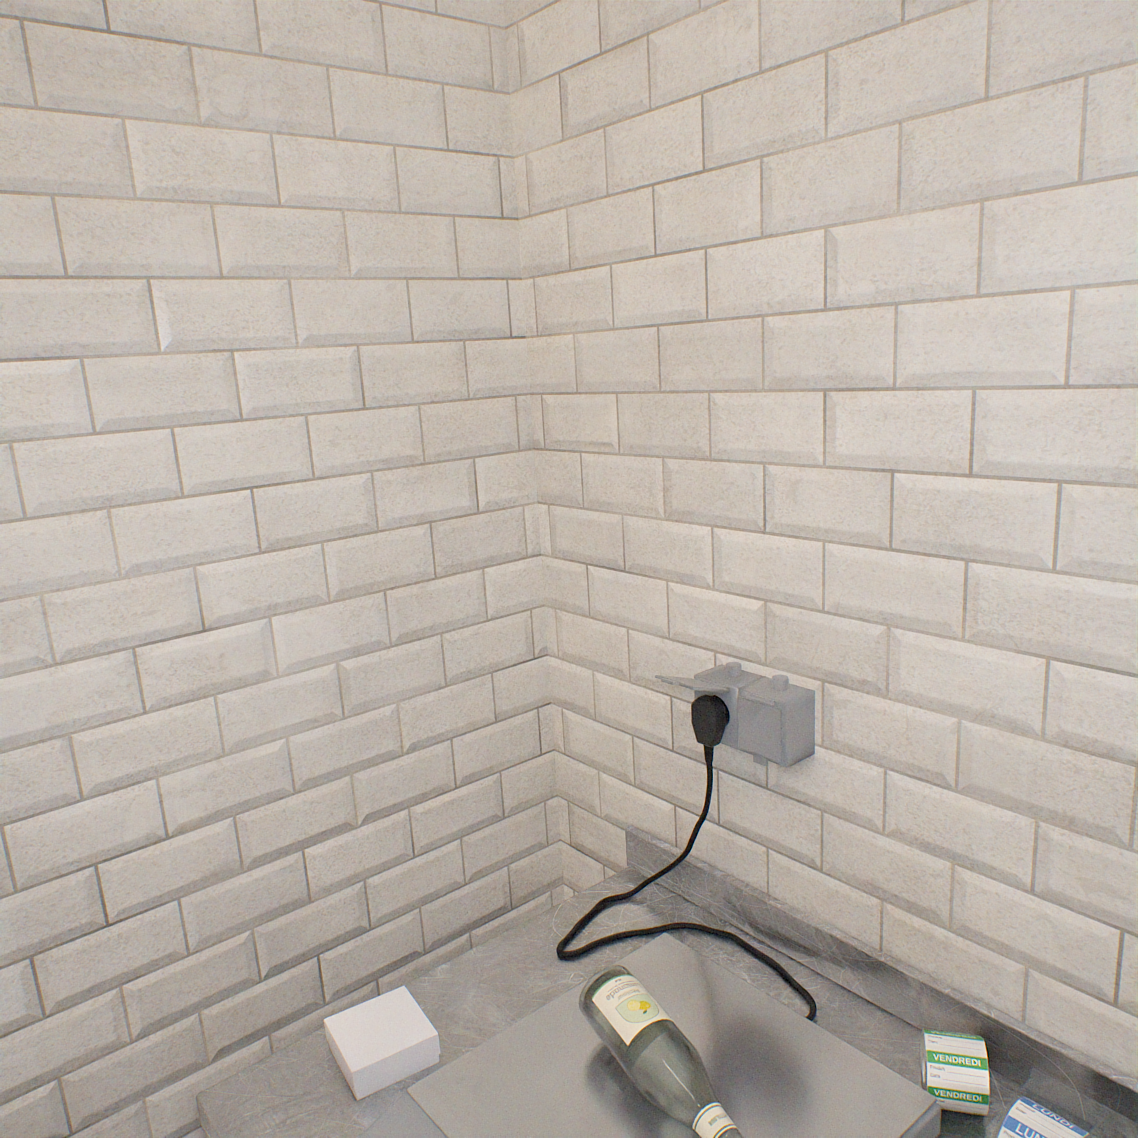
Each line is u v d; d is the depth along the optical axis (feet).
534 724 4.419
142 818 3.303
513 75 3.786
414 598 3.891
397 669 3.888
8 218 2.785
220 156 3.144
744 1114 2.602
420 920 4.157
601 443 3.812
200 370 3.205
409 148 3.579
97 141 2.905
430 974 3.498
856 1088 2.668
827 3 2.672
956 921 2.943
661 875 3.871
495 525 4.102
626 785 4.135
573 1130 2.584
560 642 4.310
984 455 2.576
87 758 3.155
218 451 3.285
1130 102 2.143
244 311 3.271
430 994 3.387
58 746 3.091
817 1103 2.624
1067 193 2.284
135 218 3.006
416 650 3.935
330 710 3.717
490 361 3.959
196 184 3.109
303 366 3.437
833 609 3.076
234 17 3.107
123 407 3.066
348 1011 3.155
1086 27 2.182
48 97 2.805
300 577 3.552
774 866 3.520
